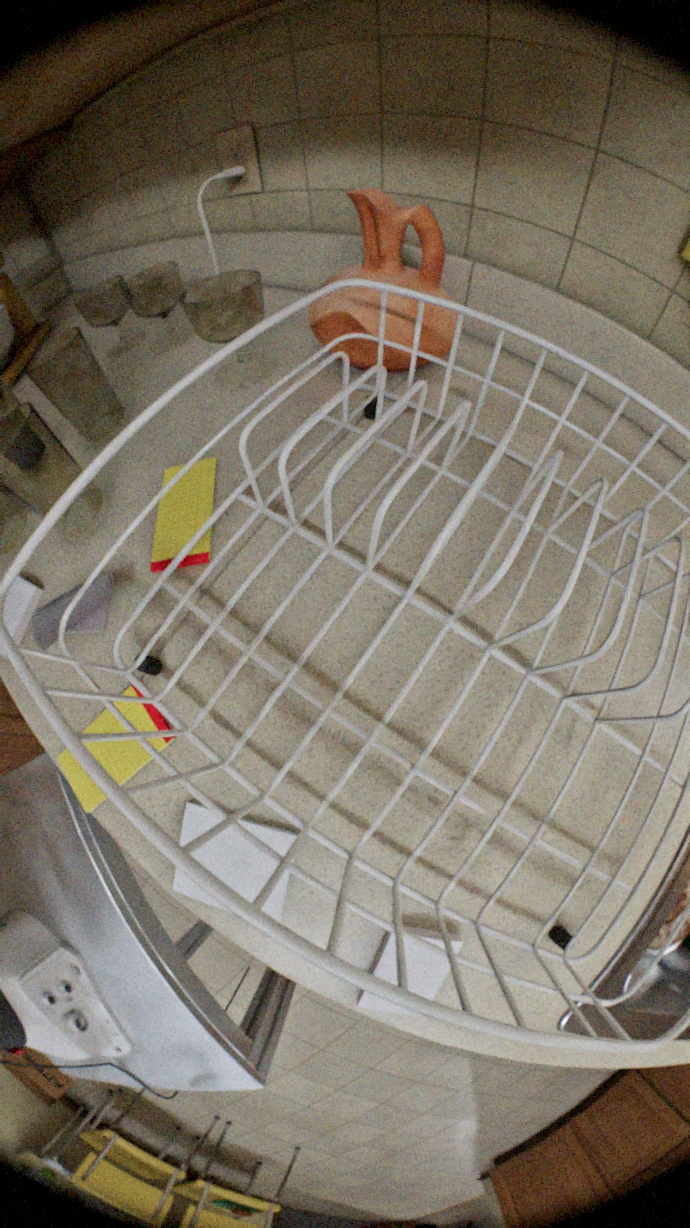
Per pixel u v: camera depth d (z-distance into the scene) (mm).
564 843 187
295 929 179
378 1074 621
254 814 206
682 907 264
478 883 184
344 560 235
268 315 382
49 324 479
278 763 216
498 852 190
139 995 195
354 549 259
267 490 280
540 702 219
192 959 834
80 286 573
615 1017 117
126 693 230
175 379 345
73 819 259
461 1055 635
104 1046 140
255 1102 536
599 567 224
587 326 245
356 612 245
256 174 230
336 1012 758
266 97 109
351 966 80
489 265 254
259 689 232
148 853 197
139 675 239
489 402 306
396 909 136
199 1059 165
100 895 234
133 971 206
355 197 166
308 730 222
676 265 128
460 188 184
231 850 193
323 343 303
